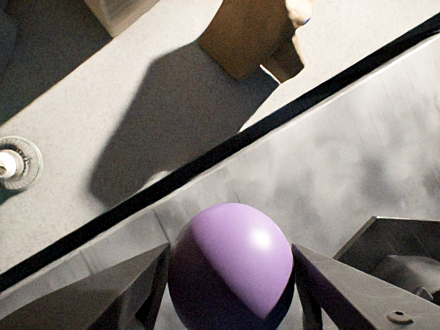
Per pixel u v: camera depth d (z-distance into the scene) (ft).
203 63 1.288
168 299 1.248
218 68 1.300
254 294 0.368
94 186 1.232
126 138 1.245
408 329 0.248
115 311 0.298
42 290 1.162
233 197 1.278
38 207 1.199
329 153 1.346
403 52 1.536
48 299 0.293
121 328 0.312
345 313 0.300
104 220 2.736
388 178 1.403
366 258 1.367
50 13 1.178
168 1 1.252
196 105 1.290
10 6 1.155
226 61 1.263
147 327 0.385
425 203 1.442
